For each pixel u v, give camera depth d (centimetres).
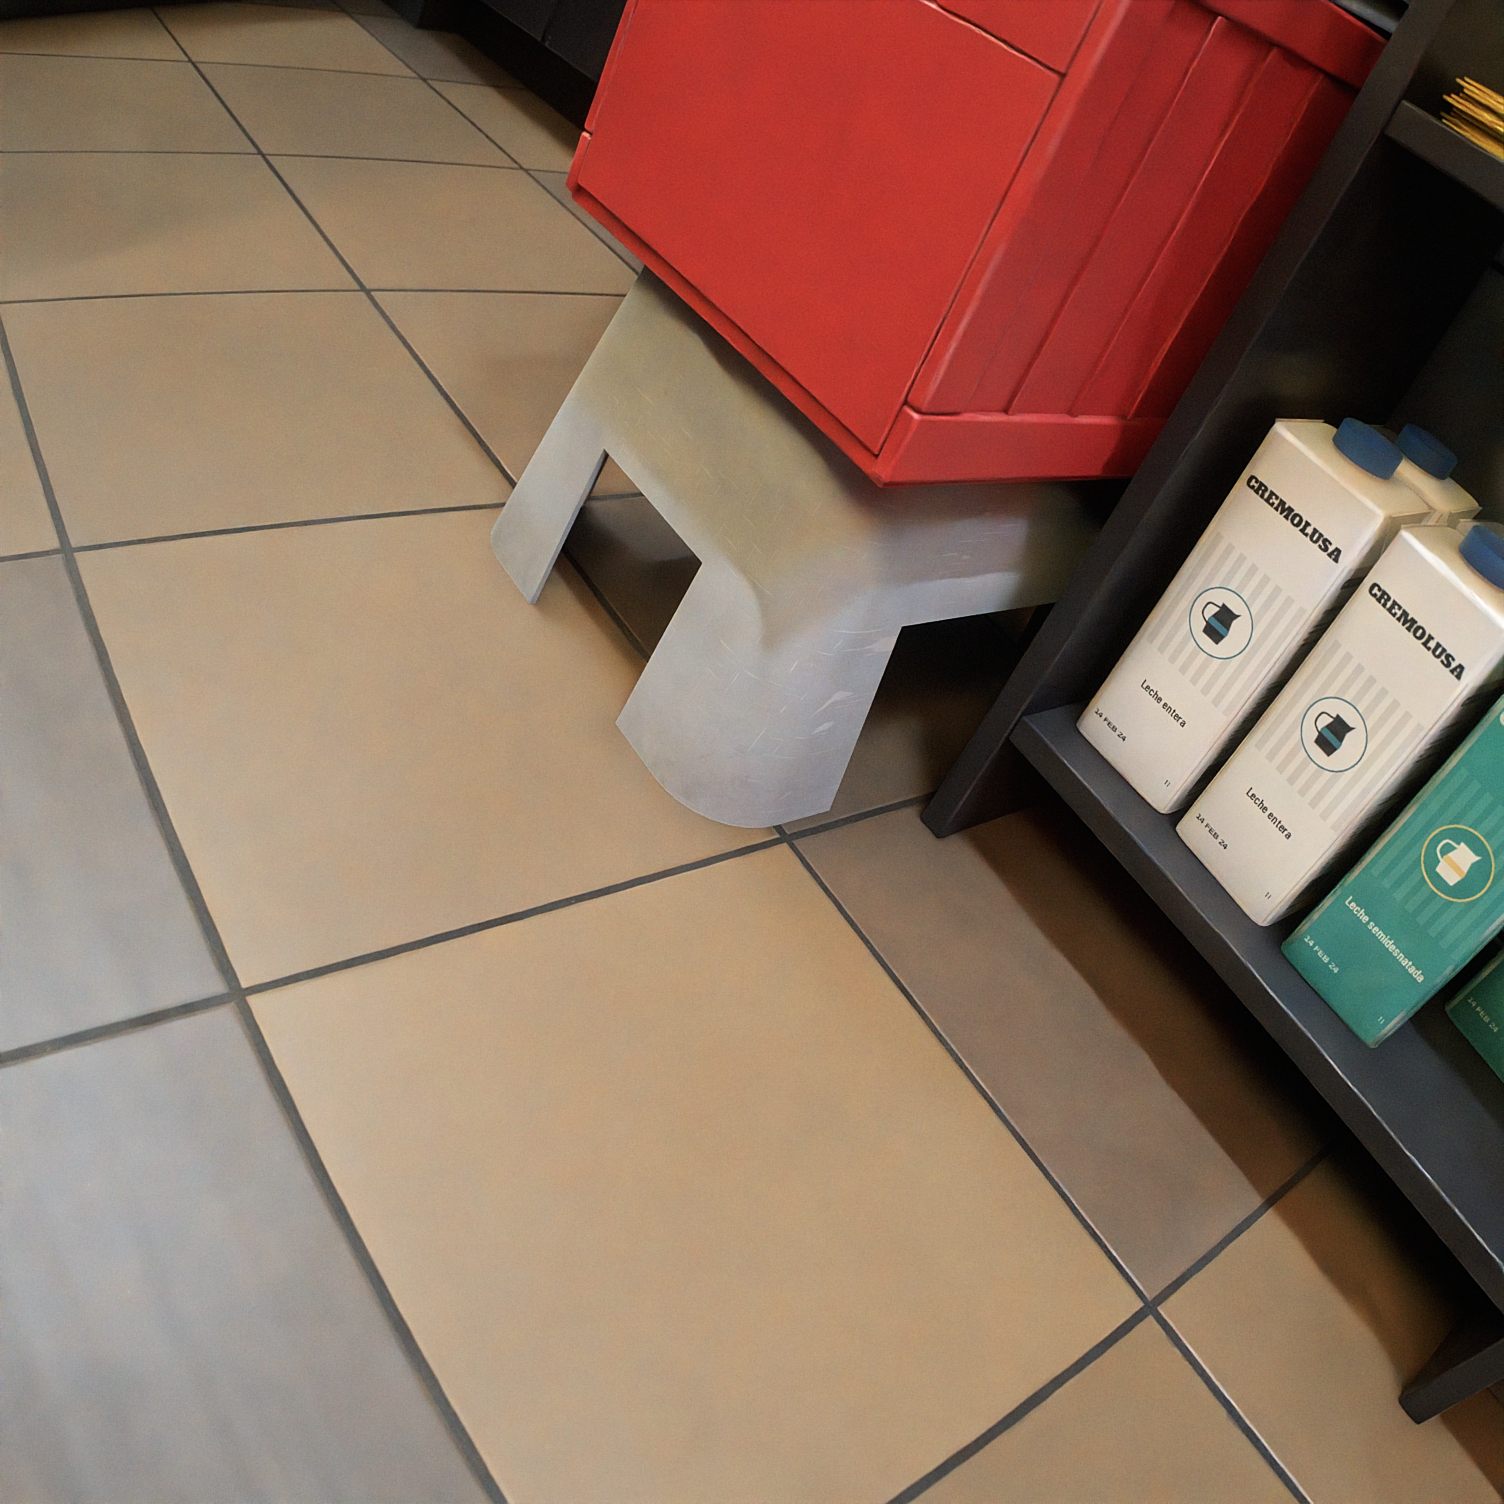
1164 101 44.3
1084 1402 49.9
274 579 68.8
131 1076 45.3
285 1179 45.0
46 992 46.2
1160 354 57.4
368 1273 43.6
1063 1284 54.2
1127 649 65.0
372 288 98.1
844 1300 50.0
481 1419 41.2
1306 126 50.4
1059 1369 50.8
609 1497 40.7
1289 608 57.4
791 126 52.1
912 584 63.5
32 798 52.3
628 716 69.8
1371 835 61.1
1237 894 62.2
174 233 94.2
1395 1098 55.9
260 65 131.4
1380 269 54.6
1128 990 70.1
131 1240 40.8
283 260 96.7
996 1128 59.6
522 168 130.8
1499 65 47.1
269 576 68.8
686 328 64.3
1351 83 49.2
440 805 61.6
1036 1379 50.1
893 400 50.9
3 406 70.8
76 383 75.1
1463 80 46.5
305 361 86.4
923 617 65.9
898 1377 48.1
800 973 62.3
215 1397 38.0
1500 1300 50.3
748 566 62.5
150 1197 42.2
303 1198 44.7
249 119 117.6
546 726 68.4
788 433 59.9
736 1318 47.8
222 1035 48.3
